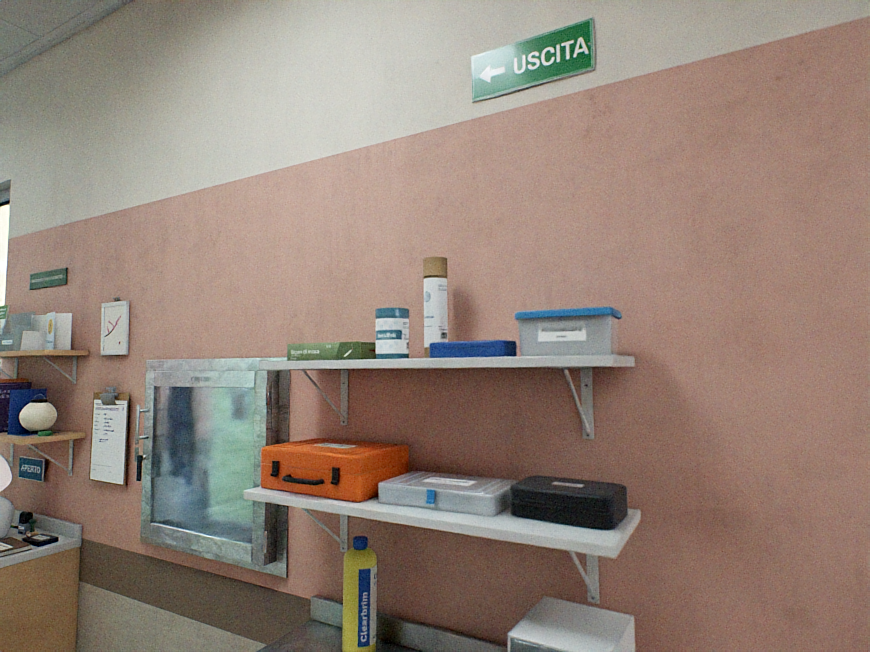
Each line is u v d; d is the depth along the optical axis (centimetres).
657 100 114.5
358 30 156.8
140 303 200.8
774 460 100.2
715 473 104.8
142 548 190.9
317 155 161.6
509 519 104.4
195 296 185.4
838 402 96.0
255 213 173.3
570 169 122.9
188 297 187.2
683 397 108.4
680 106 112.2
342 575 147.2
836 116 98.9
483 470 128.7
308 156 163.4
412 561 136.7
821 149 99.7
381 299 146.7
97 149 222.2
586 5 123.6
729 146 107.2
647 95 115.6
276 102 171.8
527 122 128.9
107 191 216.6
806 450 97.9
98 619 200.7
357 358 131.8
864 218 95.9
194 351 183.8
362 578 129.7
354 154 154.6
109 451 201.0
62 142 236.7
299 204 164.0
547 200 125.2
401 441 140.6
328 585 149.3
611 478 114.2
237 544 160.2
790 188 101.7
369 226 150.3
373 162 151.0
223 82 185.3
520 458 124.4
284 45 171.7
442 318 126.9
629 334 114.3
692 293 108.8
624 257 115.8
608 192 118.4
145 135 206.1
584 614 106.1
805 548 97.0
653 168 114.1
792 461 98.8
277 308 165.8
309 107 164.5
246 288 173.1
